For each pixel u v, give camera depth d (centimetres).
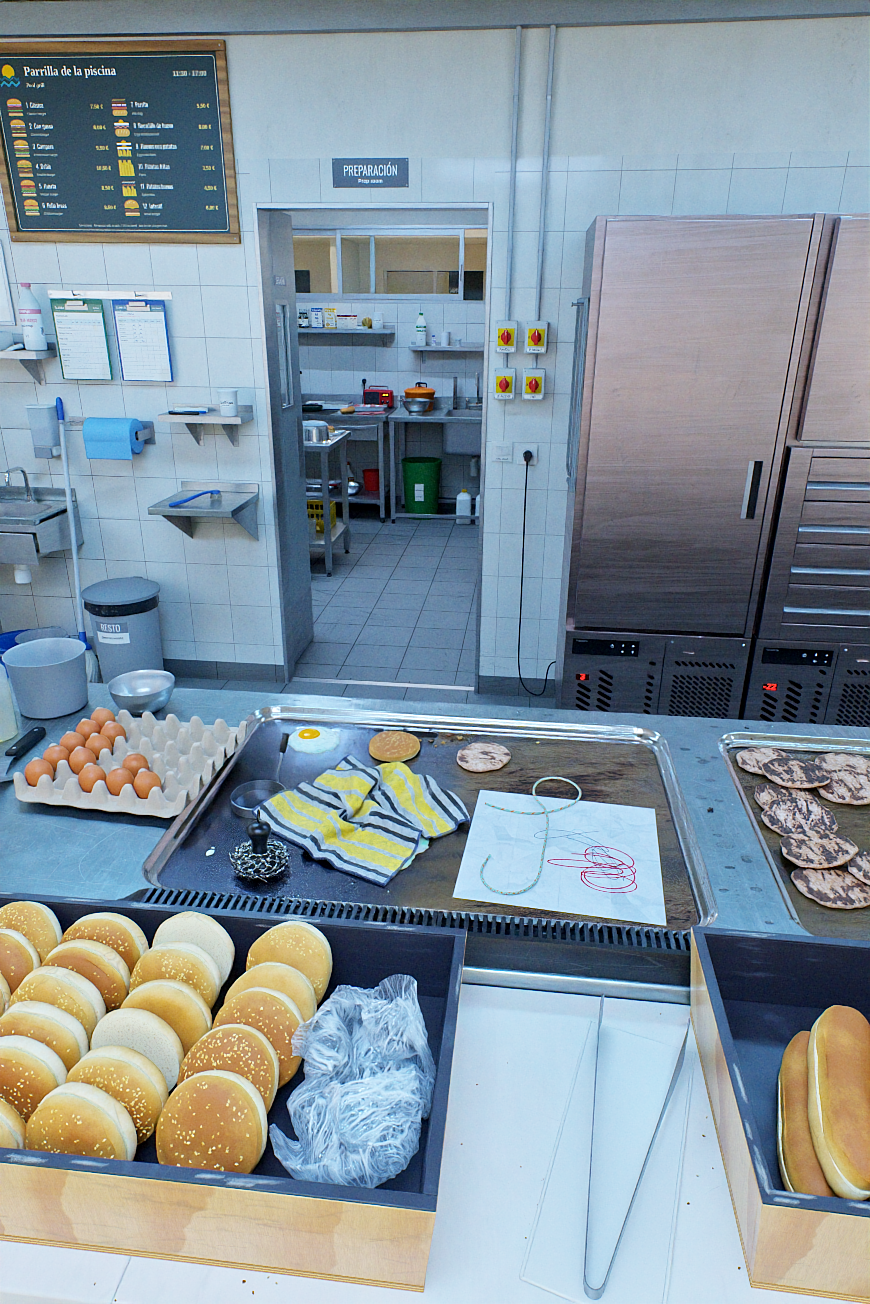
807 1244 74.4
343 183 324.0
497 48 302.5
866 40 290.1
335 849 138.8
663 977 110.1
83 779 147.4
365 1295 77.6
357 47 307.3
